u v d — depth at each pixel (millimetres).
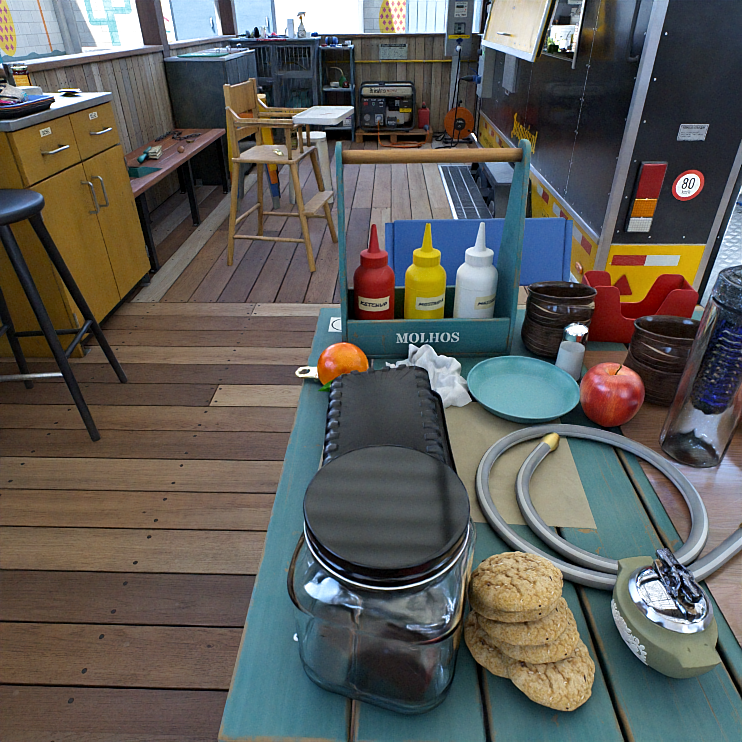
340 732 402
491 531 556
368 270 802
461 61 5981
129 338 2395
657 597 415
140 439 1823
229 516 1541
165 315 2580
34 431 1864
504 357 790
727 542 520
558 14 5331
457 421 706
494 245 1225
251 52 4784
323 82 6165
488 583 418
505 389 758
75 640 1238
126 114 3524
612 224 2415
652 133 2213
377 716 411
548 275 1242
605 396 654
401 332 809
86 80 3058
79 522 1527
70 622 1278
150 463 1725
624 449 651
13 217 1491
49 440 1823
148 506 1575
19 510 1566
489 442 671
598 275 876
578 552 516
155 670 1180
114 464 1723
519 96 4086
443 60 5981
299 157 2824
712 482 608
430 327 806
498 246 1226
